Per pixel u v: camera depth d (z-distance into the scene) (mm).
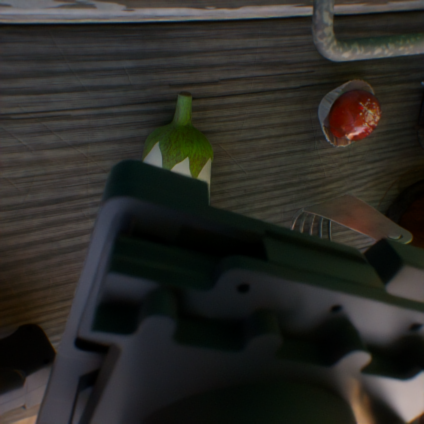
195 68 271
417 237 342
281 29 282
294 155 328
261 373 71
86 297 77
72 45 241
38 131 253
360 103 287
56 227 282
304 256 75
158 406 75
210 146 259
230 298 65
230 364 68
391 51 196
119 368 65
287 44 288
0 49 230
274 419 68
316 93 312
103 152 272
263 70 289
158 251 68
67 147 263
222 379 71
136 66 258
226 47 273
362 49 190
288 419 68
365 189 372
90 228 291
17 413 335
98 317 60
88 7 209
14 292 291
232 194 322
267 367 70
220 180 313
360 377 76
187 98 245
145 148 252
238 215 74
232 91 287
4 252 276
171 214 67
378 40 192
